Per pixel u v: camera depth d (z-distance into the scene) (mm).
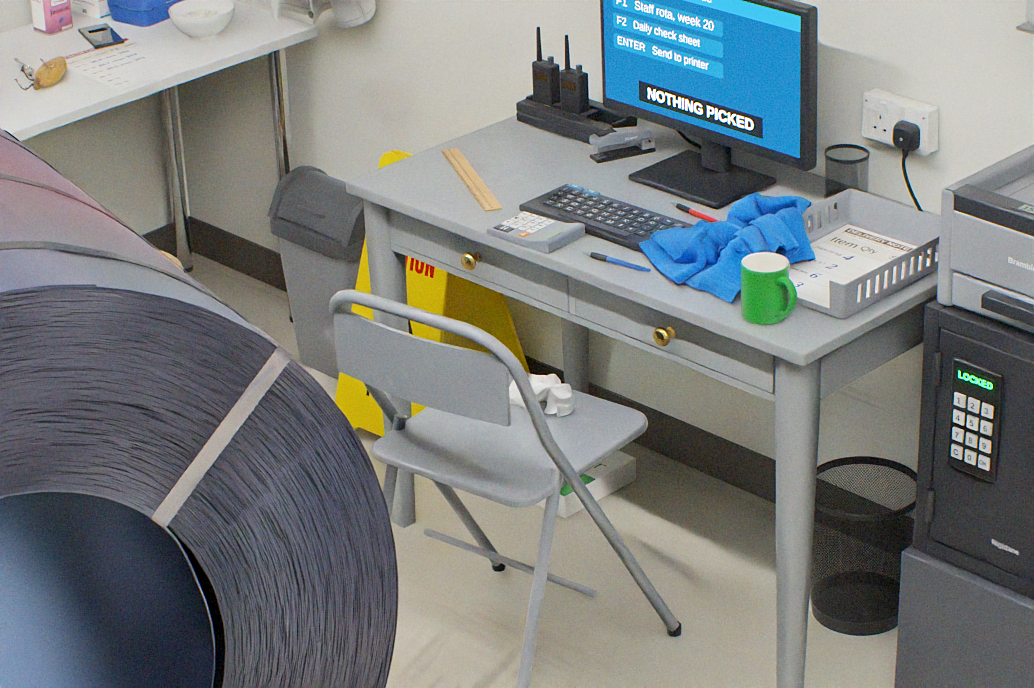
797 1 4094
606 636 4427
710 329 3897
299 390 3189
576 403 4266
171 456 3131
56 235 3148
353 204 5183
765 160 4479
